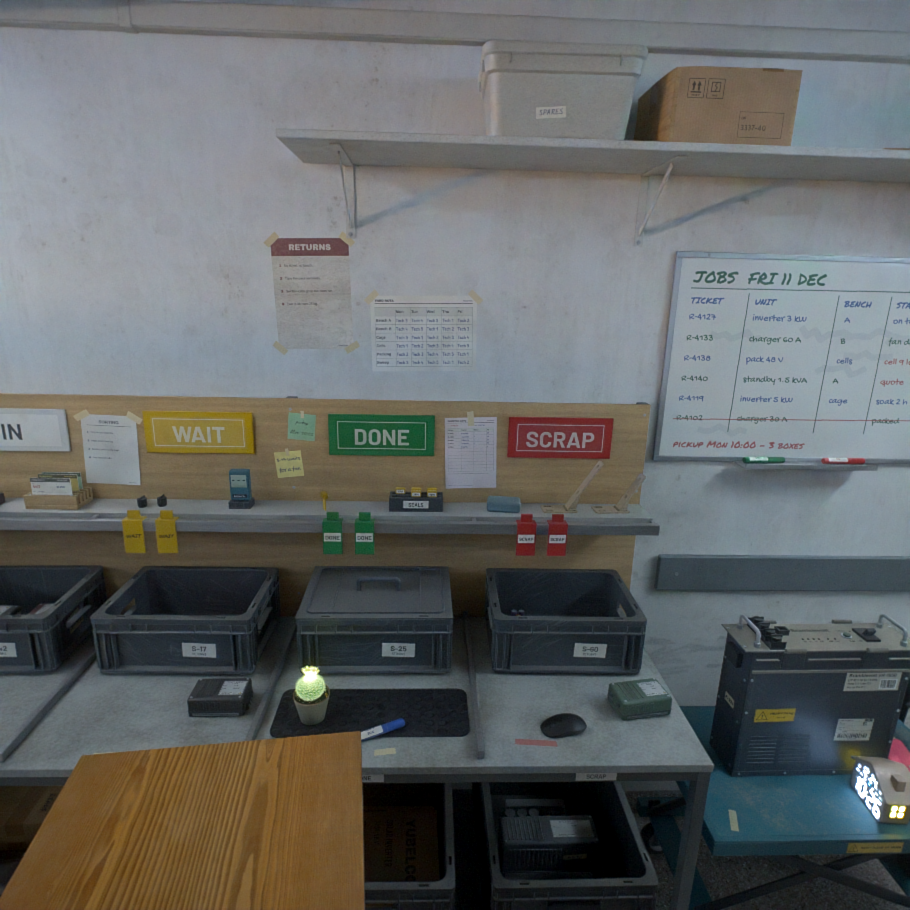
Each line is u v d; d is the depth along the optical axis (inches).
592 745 54.63
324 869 35.47
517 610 74.14
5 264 64.83
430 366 69.23
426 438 68.66
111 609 63.19
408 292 67.06
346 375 69.26
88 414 66.82
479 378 69.89
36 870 34.98
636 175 64.66
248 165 63.08
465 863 73.11
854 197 66.03
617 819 67.79
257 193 63.83
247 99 61.45
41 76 60.28
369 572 71.05
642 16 60.71
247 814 38.98
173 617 60.98
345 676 63.34
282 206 64.25
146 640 61.98
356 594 65.97
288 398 67.25
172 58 60.26
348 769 42.78
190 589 71.85
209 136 62.23
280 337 67.84
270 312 67.11
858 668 63.44
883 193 66.02
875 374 70.98
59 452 67.89
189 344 67.73
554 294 67.66
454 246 65.93
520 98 53.27
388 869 69.05
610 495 71.58
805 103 63.36
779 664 62.79
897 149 54.85
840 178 64.05
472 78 61.66
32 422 66.62
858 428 72.68
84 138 61.88
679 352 69.48
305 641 62.11
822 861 80.26
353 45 60.51
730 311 68.43
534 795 82.20
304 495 70.25
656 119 56.69
